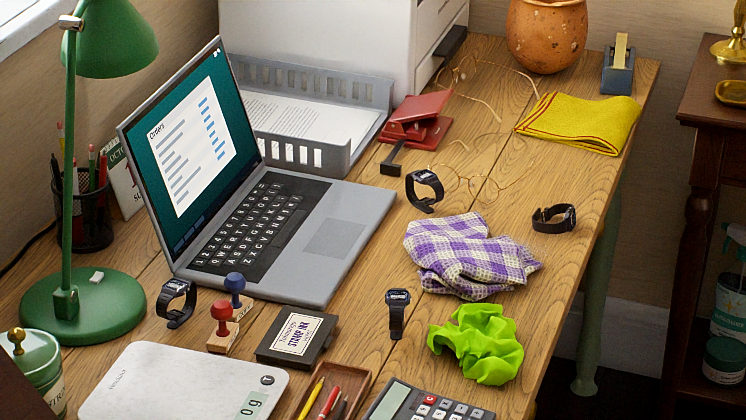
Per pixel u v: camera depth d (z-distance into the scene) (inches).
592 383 114.99
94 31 68.02
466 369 69.18
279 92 95.46
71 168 68.51
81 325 70.58
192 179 77.77
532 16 95.75
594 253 108.07
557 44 96.14
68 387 67.51
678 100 105.29
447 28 99.84
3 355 54.38
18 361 63.31
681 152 107.30
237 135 82.87
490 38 104.83
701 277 108.66
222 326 70.12
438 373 69.08
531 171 87.13
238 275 71.82
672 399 103.52
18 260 76.94
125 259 77.43
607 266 108.62
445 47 97.39
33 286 73.64
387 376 68.78
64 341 70.11
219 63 81.73
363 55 92.79
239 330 71.85
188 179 77.39
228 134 81.91
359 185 83.88
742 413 113.45
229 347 70.13
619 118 91.18
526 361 70.09
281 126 91.08
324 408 65.72
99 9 67.83
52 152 81.98
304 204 81.78
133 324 71.60
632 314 115.10
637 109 93.11
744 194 107.29
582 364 113.58
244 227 79.32
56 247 78.34
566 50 96.63
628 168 109.46
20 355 63.70
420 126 91.26
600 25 104.41
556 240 80.12
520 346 68.93
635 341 116.12
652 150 108.02
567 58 97.19
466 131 91.63
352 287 75.50
